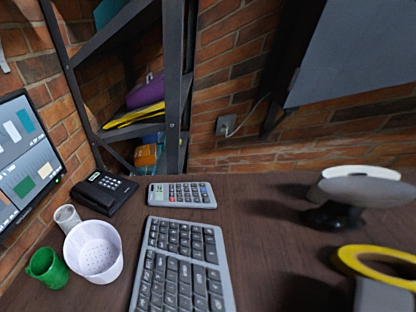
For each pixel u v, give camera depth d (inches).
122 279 11.92
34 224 19.56
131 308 9.70
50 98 19.87
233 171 40.17
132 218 16.10
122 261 12.39
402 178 8.85
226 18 25.63
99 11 17.28
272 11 22.99
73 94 22.53
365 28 16.35
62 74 21.18
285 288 7.83
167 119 17.57
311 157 30.58
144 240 12.83
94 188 19.05
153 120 20.29
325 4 16.71
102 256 14.22
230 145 36.84
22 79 16.59
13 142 13.03
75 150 24.88
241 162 37.85
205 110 35.17
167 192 15.79
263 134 31.96
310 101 21.33
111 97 33.16
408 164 24.97
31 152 14.53
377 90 22.43
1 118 12.07
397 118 22.96
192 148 42.17
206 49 29.09
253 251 9.51
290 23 22.72
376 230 7.86
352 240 7.99
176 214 14.00
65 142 22.84
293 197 10.69
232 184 13.64
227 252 10.09
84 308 11.62
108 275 10.98
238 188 13.09
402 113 22.50
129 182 19.71
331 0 16.40
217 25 26.60
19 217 14.14
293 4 21.69
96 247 15.33
